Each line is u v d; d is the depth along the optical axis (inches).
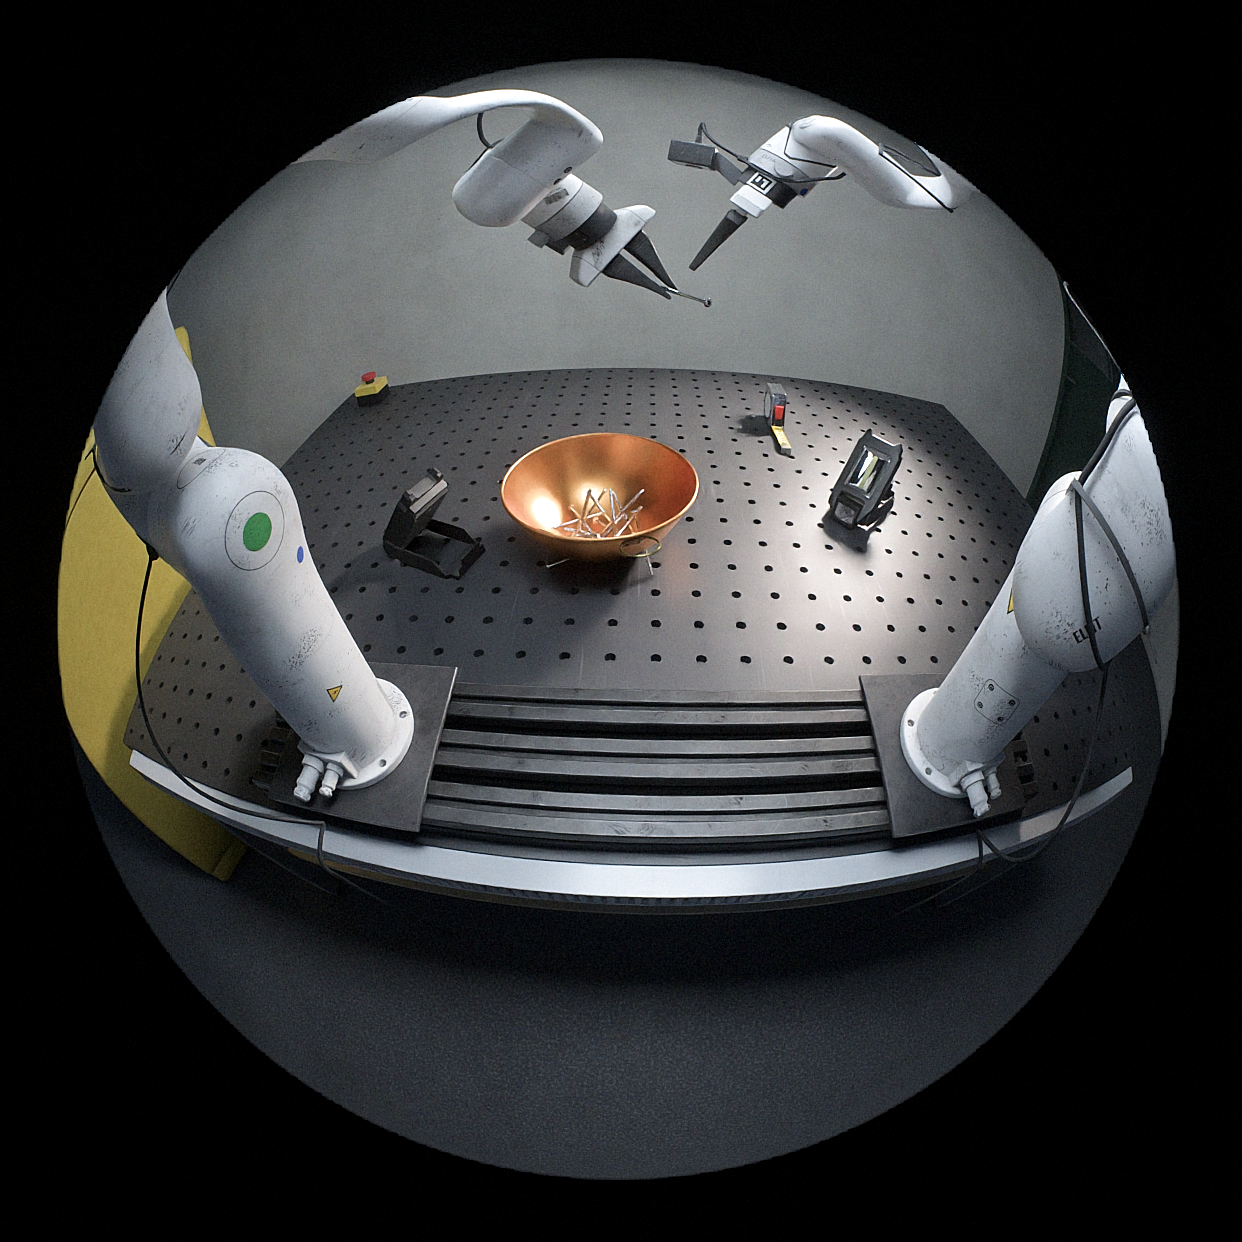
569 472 29.24
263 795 17.57
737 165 32.53
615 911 34.91
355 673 14.94
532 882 16.15
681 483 26.89
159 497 8.88
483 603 25.11
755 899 16.48
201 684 21.49
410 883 35.86
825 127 8.28
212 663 22.53
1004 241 28.35
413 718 18.51
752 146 30.17
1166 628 45.44
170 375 5.88
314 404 52.55
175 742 18.76
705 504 30.32
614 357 50.54
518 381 45.05
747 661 22.82
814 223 36.68
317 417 54.01
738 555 27.14
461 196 10.97
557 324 47.61
